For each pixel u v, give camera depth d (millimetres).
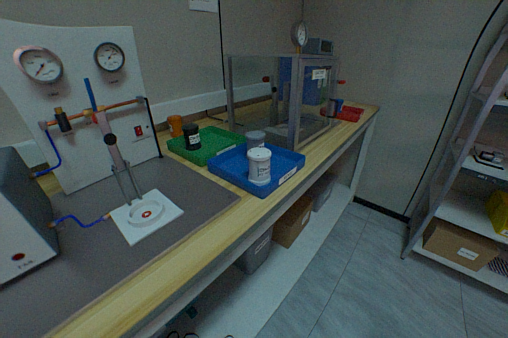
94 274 281
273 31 1228
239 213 429
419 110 1189
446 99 1055
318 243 1233
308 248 1203
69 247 320
